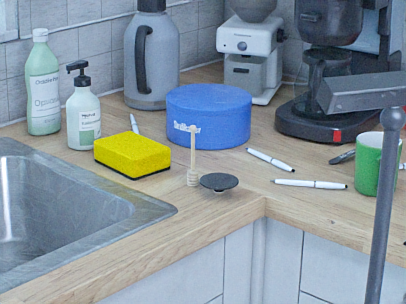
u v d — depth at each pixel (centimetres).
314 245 144.1
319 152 162.5
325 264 143.5
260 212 143.8
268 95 189.3
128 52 181.1
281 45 194.8
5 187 159.3
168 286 135.8
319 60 164.3
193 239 131.3
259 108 186.7
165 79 181.9
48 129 169.0
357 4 159.6
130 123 176.4
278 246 149.8
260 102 186.7
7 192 159.7
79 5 181.4
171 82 183.2
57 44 179.6
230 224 137.9
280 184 148.0
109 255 122.9
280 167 154.4
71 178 149.0
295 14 164.6
